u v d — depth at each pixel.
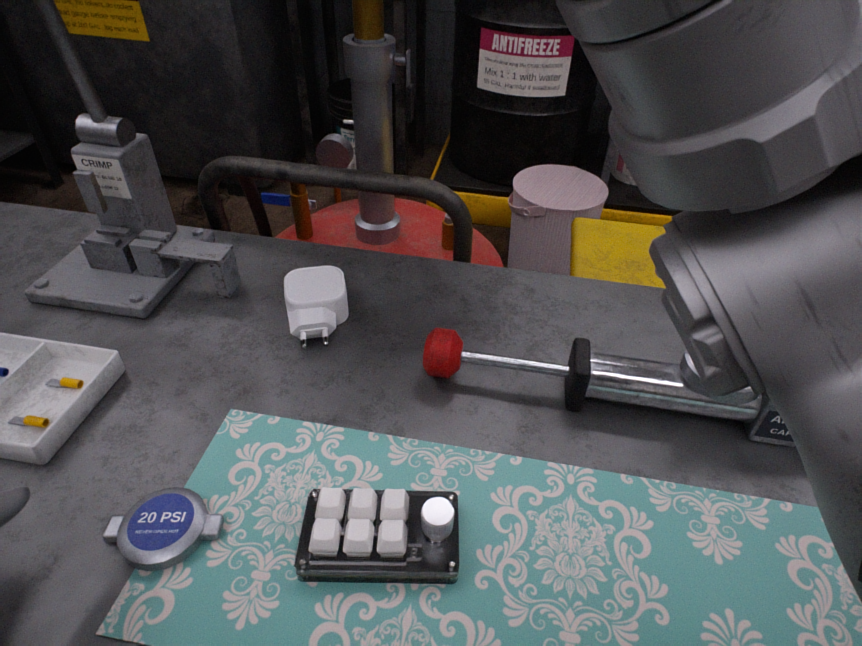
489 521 0.397
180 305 0.562
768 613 0.357
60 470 0.419
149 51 2.125
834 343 0.162
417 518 0.386
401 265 0.625
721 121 0.138
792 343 0.164
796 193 0.153
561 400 0.485
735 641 0.344
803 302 0.160
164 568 0.365
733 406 0.446
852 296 0.156
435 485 0.417
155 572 0.364
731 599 0.363
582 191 1.905
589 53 0.148
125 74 2.199
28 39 2.180
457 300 0.582
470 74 2.122
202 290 0.580
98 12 2.067
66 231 0.652
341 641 0.337
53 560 0.369
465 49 2.098
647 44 0.131
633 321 0.566
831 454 0.157
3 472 0.416
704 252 0.172
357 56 0.692
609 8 0.128
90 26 2.105
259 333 0.535
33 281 0.582
